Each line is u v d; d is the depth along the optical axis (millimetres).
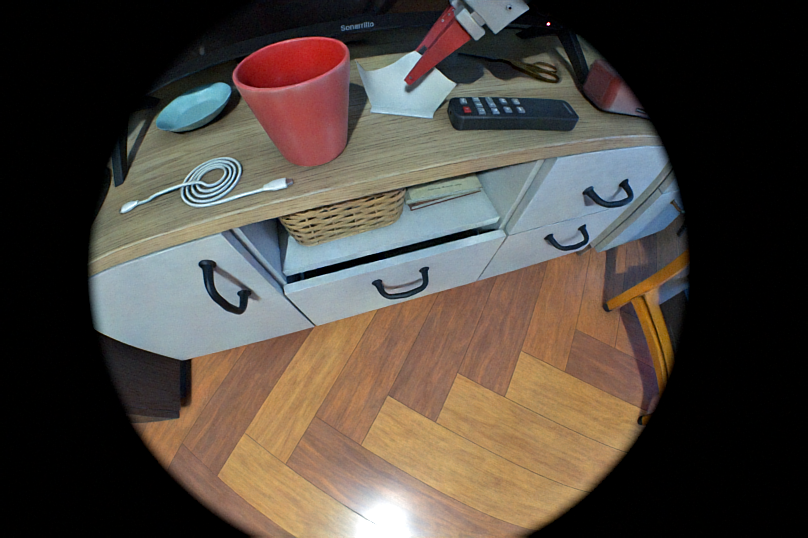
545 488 530
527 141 296
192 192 265
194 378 660
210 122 330
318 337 712
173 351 519
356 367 675
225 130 319
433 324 723
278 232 468
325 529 505
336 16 288
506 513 511
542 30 393
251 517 508
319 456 580
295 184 268
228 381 658
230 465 564
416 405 631
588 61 427
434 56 245
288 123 218
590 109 335
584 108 335
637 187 460
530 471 551
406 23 316
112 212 263
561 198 416
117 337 395
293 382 659
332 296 498
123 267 263
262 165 283
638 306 602
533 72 367
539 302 746
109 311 323
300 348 699
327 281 445
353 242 456
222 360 683
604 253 817
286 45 235
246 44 284
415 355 686
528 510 509
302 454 582
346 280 456
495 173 453
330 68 251
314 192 263
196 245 276
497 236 482
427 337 707
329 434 603
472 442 589
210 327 467
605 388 628
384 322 728
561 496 515
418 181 291
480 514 514
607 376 641
